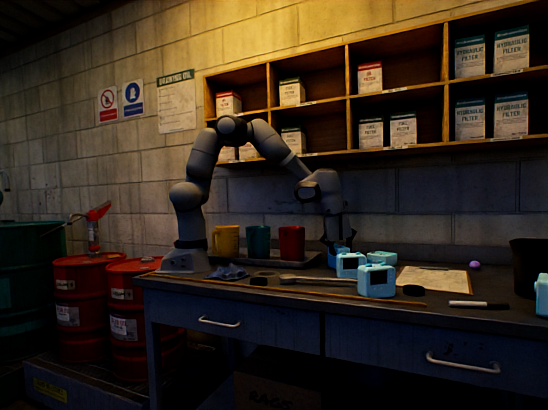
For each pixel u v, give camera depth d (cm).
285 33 150.5
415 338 74.8
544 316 66.3
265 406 123.7
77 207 228.9
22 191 259.8
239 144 121.1
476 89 111.3
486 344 68.4
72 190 230.2
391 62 130.0
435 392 117.5
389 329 77.3
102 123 211.2
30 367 163.7
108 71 205.4
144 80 192.0
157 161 191.6
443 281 96.3
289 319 89.1
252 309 94.3
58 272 161.9
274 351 145.2
